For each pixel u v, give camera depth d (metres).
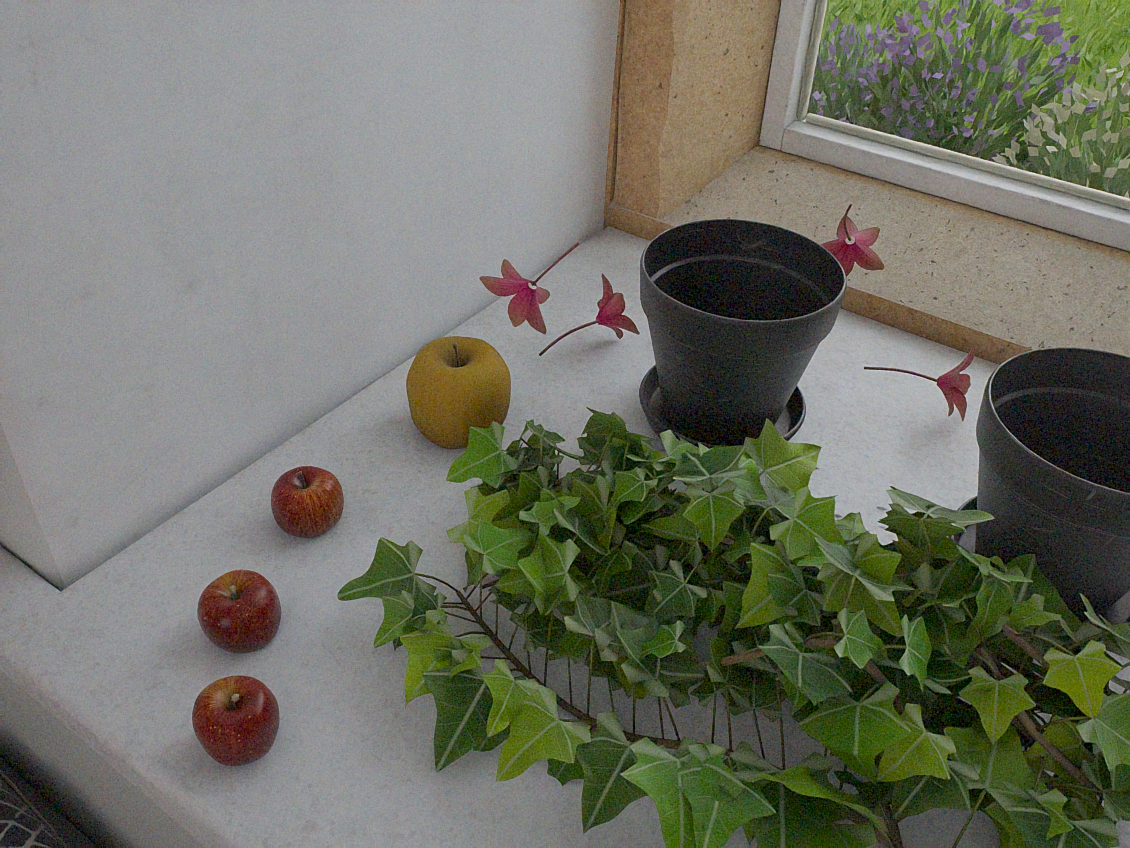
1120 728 0.369
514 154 0.669
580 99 0.708
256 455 0.580
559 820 0.405
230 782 0.414
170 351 0.498
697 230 0.591
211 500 0.544
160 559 0.509
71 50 0.394
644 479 0.479
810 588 0.424
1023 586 0.430
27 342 0.429
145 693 0.446
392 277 0.616
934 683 0.379
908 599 0.400
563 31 0.658
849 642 0.370
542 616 0.453
